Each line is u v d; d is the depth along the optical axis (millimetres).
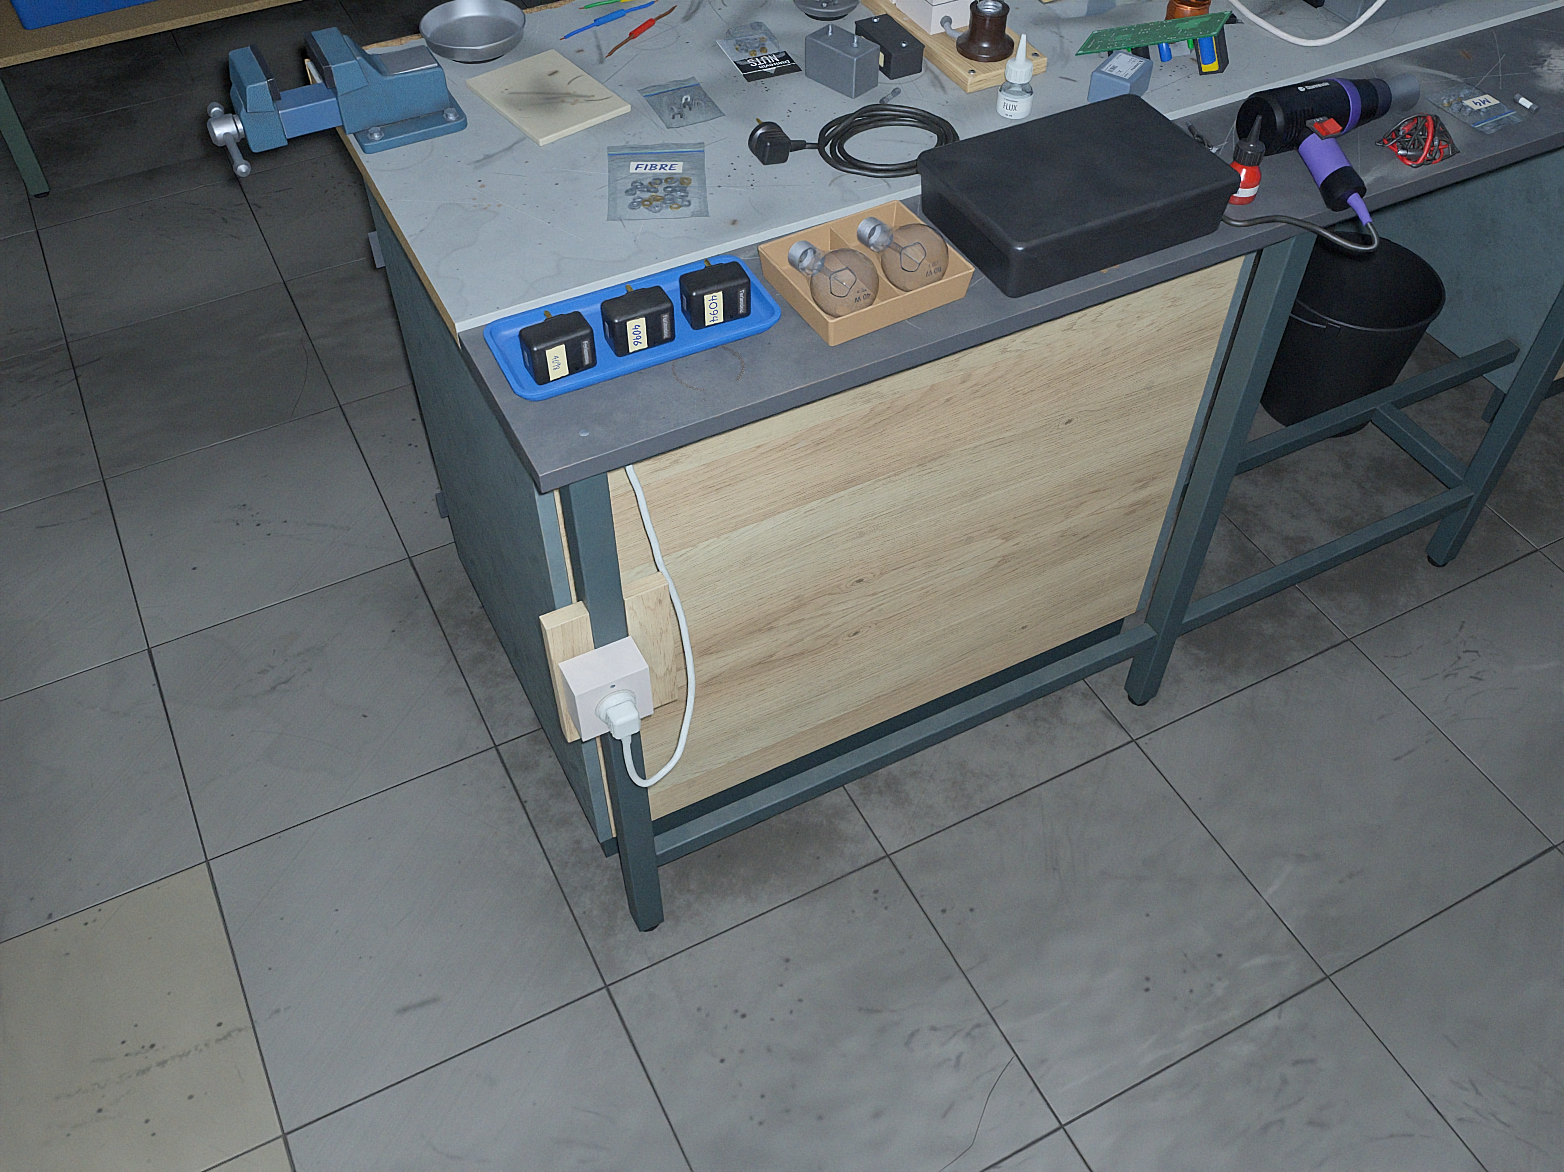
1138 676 1937
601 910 1766
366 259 2677
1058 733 1950
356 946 1730
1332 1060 1639
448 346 1426
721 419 1124
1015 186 1226
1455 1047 1650
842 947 1733
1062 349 1487
